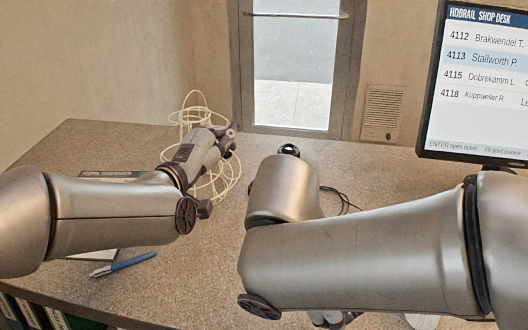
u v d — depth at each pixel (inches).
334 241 9.29
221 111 109.19
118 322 23.87
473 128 28.20
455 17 25.55
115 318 23.70
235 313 23.69
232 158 39.86
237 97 105.33
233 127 25.37
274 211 12.13
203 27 97.79
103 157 40.42
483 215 6.44
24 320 36.94
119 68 62.99
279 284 10.50
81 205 11.82
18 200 9.61
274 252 10.75
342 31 90.98
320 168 37.96
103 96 58.65
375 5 86.32
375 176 36.60
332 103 100.82
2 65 37.00
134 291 25.16
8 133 38.84
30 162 39.78
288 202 12.31
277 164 13.19
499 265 6.04
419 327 21.96
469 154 29.08
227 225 30.80
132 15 65.85
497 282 6.07
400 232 7.92
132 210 14.15
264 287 10.95
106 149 41.92
